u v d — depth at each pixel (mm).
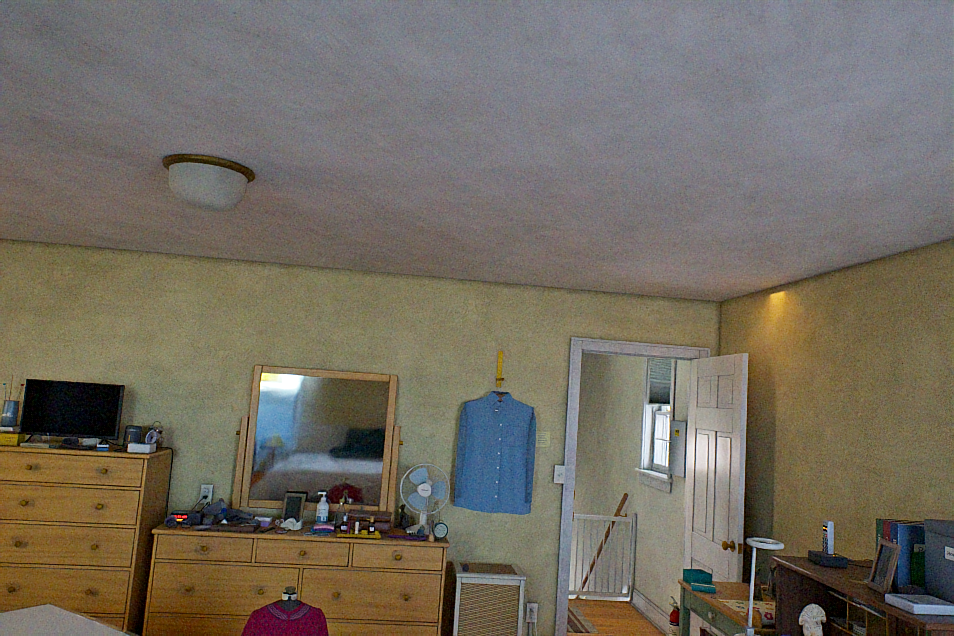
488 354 4941
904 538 2805
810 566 3032
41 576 4057
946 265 3065
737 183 2513
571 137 2188
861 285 3607
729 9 1446
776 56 1619
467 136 2241
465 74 1814
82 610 4062
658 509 5992
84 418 4408
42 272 4687
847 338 3682
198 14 1616
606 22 1524
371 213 3301
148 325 4724
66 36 1773
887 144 2080
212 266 4803
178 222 3793
